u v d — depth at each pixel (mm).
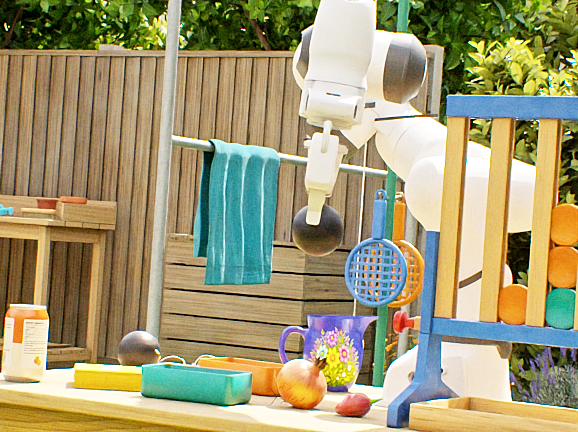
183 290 7446
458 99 2221
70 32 14164
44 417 2335
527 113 2171
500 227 2189
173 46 5304
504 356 2420
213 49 11371
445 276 2226
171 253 7411
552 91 7701
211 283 5548
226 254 5636
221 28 11589
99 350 8587
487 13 10547
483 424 2095
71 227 8195
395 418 2146
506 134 2191
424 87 7708
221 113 8276
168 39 5307
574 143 7594
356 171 6523
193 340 7357
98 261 8400
